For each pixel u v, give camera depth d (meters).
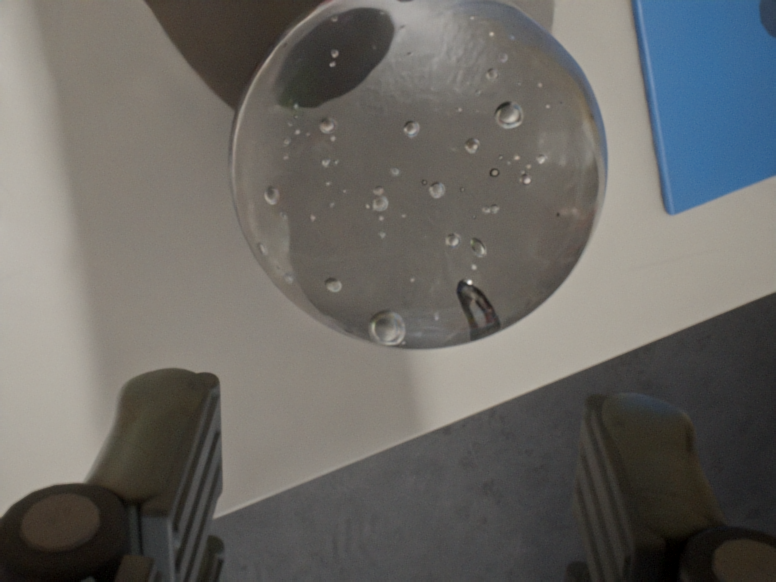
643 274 0.305
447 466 1.461
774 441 1.598
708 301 0.314
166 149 0.258
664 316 0.312
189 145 0.259
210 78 0.255
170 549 0.121
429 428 0.303
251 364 0.282
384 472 1.437
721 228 0.307
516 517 1.520
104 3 0.243
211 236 0.268
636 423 0.132
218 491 0.146
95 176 0.256
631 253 0.302
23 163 0.250
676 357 1.501
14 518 0.117
